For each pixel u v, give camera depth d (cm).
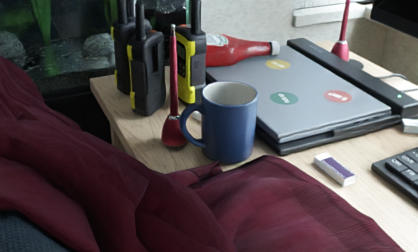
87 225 27.6
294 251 52.9
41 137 28.2
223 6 105.5
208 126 67.7
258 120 76.1
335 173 66.7
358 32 126.3
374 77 89.2
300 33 118.1
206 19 105.1
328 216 59.0
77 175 28.5
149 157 70.9
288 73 91.2
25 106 30.2
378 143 75.8
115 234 29.9
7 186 24.0
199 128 78.6
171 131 71.3
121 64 84.8
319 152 73.2
